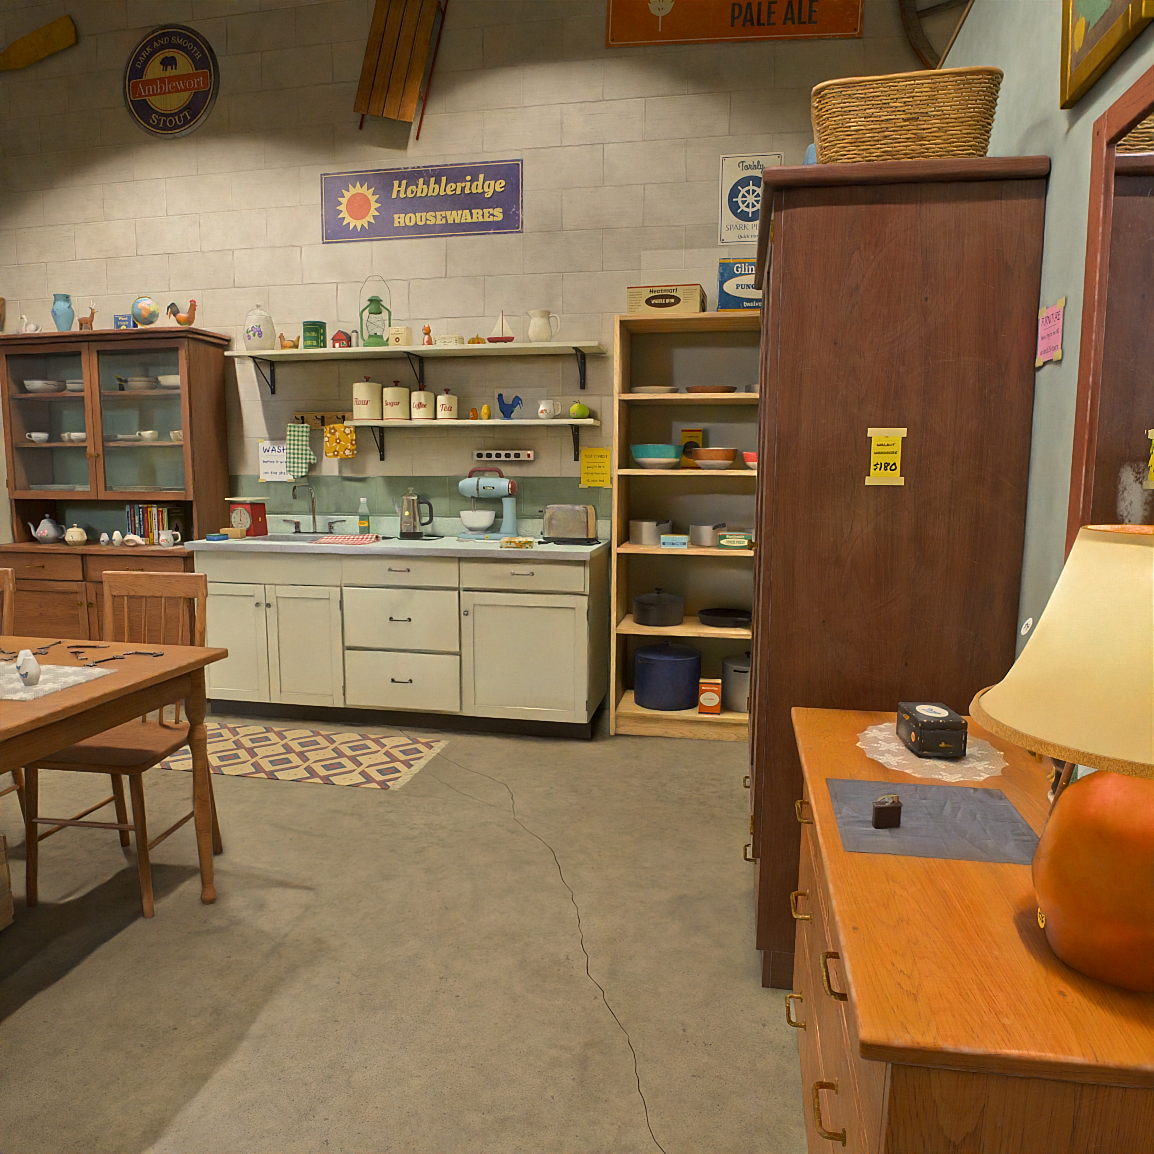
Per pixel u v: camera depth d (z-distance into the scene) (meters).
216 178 4.492
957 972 0.844
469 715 3.979
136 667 2.163
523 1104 1.676
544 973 2.124
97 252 4.685
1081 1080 0.714
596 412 4.269
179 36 4.414
